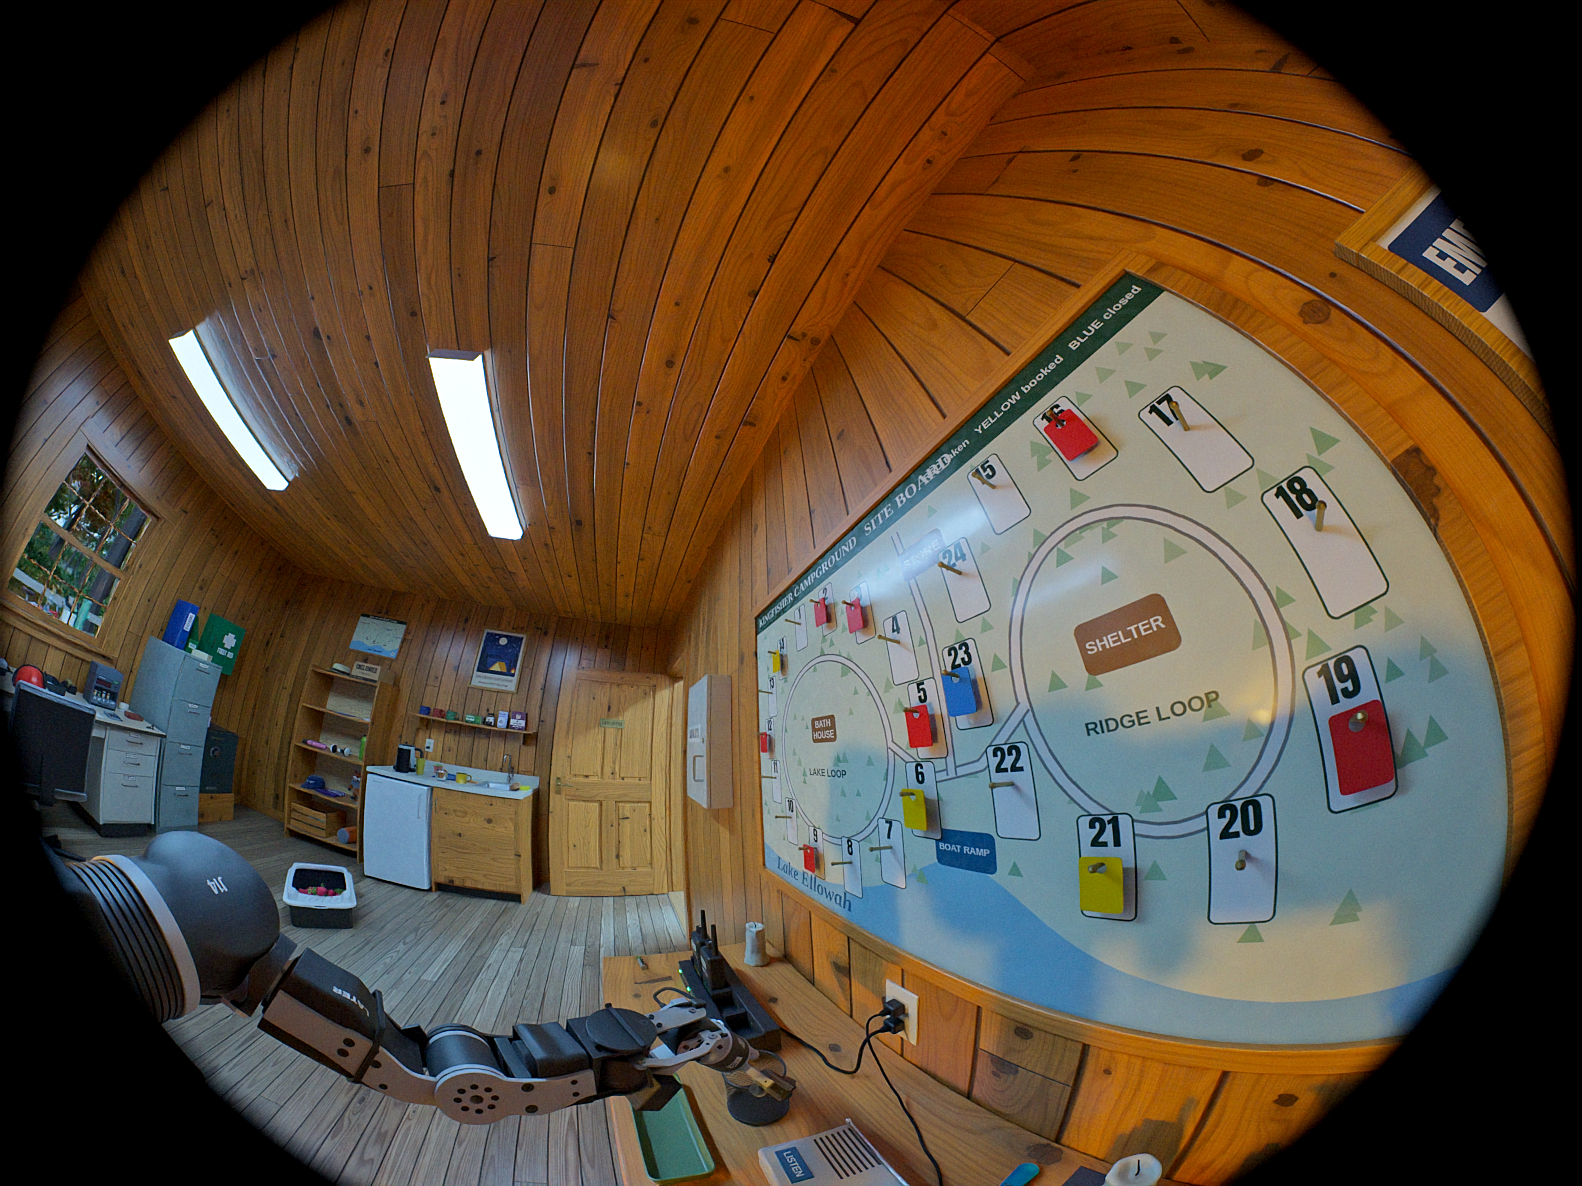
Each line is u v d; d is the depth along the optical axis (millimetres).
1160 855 130
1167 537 186
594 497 1572
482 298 610
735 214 552
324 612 1768
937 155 363
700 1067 184
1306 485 81
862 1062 193
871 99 238
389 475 1139
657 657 3210
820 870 506
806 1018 313
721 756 1065
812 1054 220
